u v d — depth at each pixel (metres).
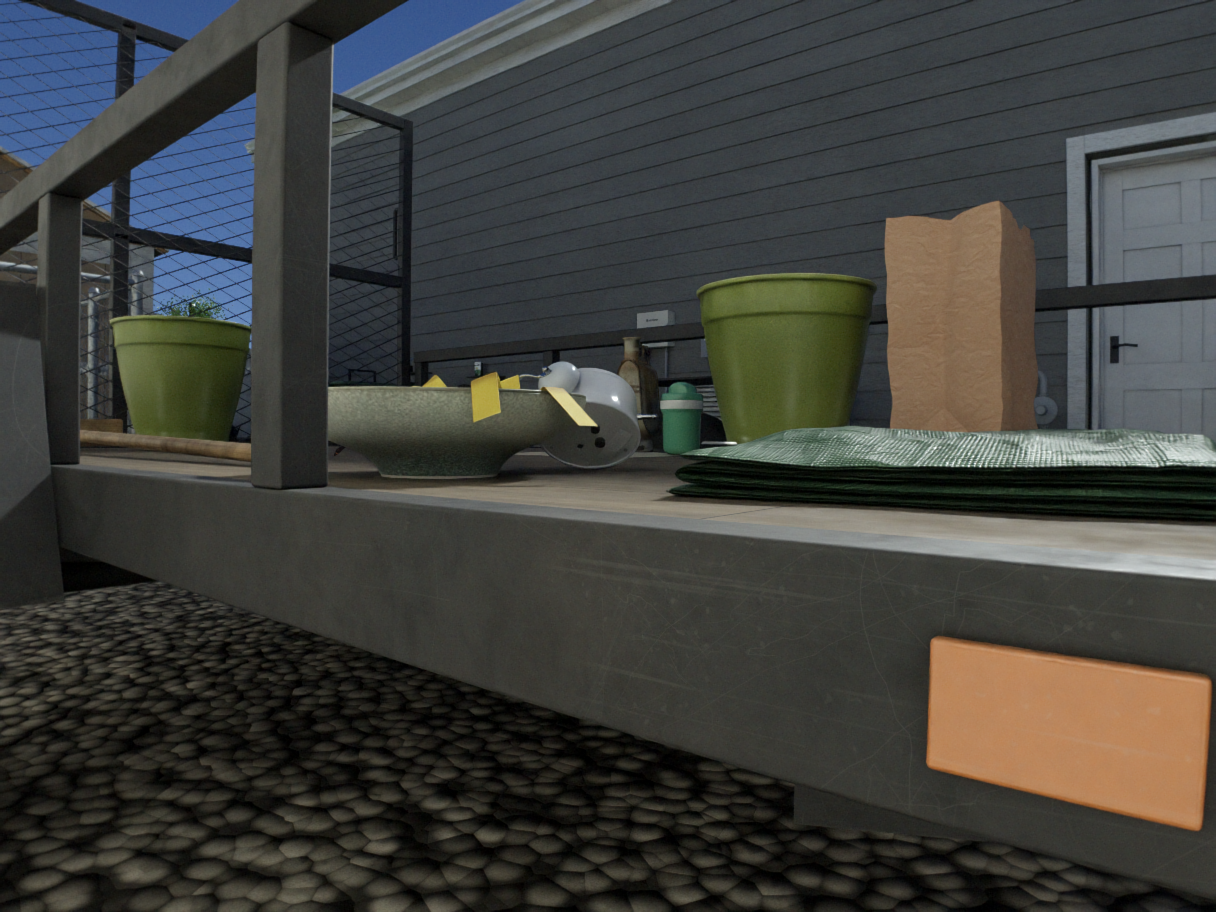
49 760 1.135
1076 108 4.071
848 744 0.245
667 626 0.289
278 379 0.472
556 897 0.829
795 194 5.136
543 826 0.986
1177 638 0.189
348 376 7.785
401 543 0.393
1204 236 3.838
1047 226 4.174
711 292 1.232
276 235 0.472
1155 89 3.833
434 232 7.535
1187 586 0.188
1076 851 0.203
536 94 6.639
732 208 5.440
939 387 1.069
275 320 0.473
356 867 0.880
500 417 0.624
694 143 5.633
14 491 0.736
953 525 0.337
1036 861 0.888
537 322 6.663
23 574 0.723
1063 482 0.382
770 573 0.262
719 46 5.483
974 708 0.215
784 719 0.259
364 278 2.635
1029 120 4.222
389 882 0.851
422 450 0.650
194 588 0.554
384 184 8.054
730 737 0.272
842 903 0.816
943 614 0.226
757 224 5.320
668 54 5.771
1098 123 4.013
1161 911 0.777
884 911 0.799
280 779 1.106
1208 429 3.855
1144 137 3.857
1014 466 0.388
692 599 0.282
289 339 0.475
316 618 0.446
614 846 0.938
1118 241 4.090
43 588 0.733
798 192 5.123
